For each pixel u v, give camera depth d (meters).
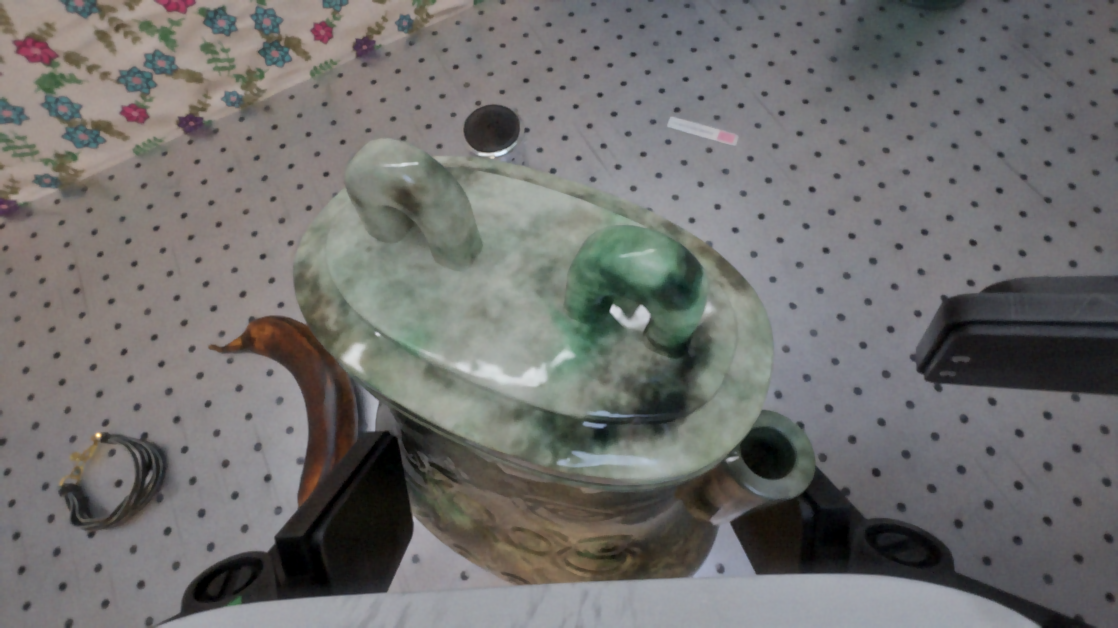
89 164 0.423
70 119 0.386
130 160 0.434
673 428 0.051
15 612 0.321
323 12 0.410
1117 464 0.313
